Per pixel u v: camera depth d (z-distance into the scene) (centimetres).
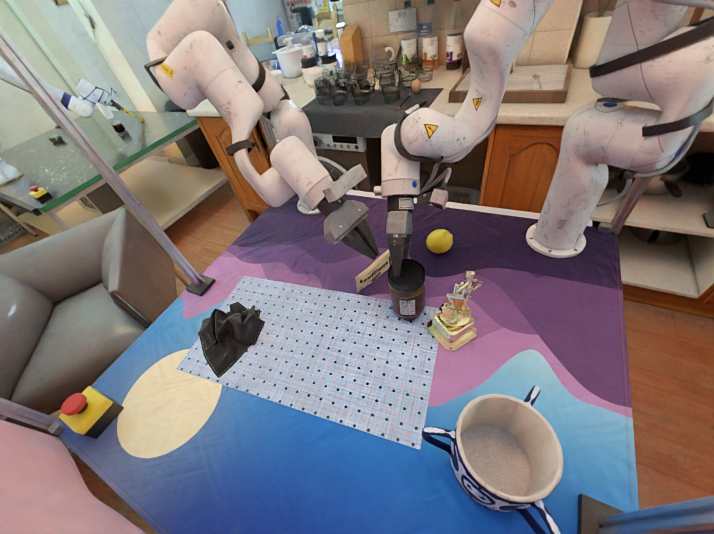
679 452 106.7
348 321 68.5
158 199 263.3
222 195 295.2
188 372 66.7
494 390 53.4
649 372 125.8
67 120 52.1
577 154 55.8
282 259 87.1
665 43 40.2
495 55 41.7
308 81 170.1
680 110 42.3
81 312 138.2
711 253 126.5
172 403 62.5
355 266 80.1
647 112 48.0
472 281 49.7
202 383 64.5
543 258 71.1
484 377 55.2
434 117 47.7
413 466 47.9
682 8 39.3
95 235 148.0
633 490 41.3
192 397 62.6
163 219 238.1
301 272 82.1
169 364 69.2
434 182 59.4
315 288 77.1
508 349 57.9
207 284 83.7
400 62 169.2
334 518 45.1
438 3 143.3
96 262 148.9
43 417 60.5
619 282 63.4
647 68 42.6
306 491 48.1
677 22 40.5
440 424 51.3
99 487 102.0
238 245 95.3
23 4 290.5
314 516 45.7
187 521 48.0
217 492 50.1
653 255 144.5
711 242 128.3
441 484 45.7
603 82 47.7
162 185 281.5
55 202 175.3
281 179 62.5
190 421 59.2
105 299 143.2
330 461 50.4
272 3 395.7
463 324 56.0
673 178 123.1
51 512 39.1
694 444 107.4
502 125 114.5
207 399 61.8
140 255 142.7
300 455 51.8
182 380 65.8
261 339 69.3
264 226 99.9
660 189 127.4
